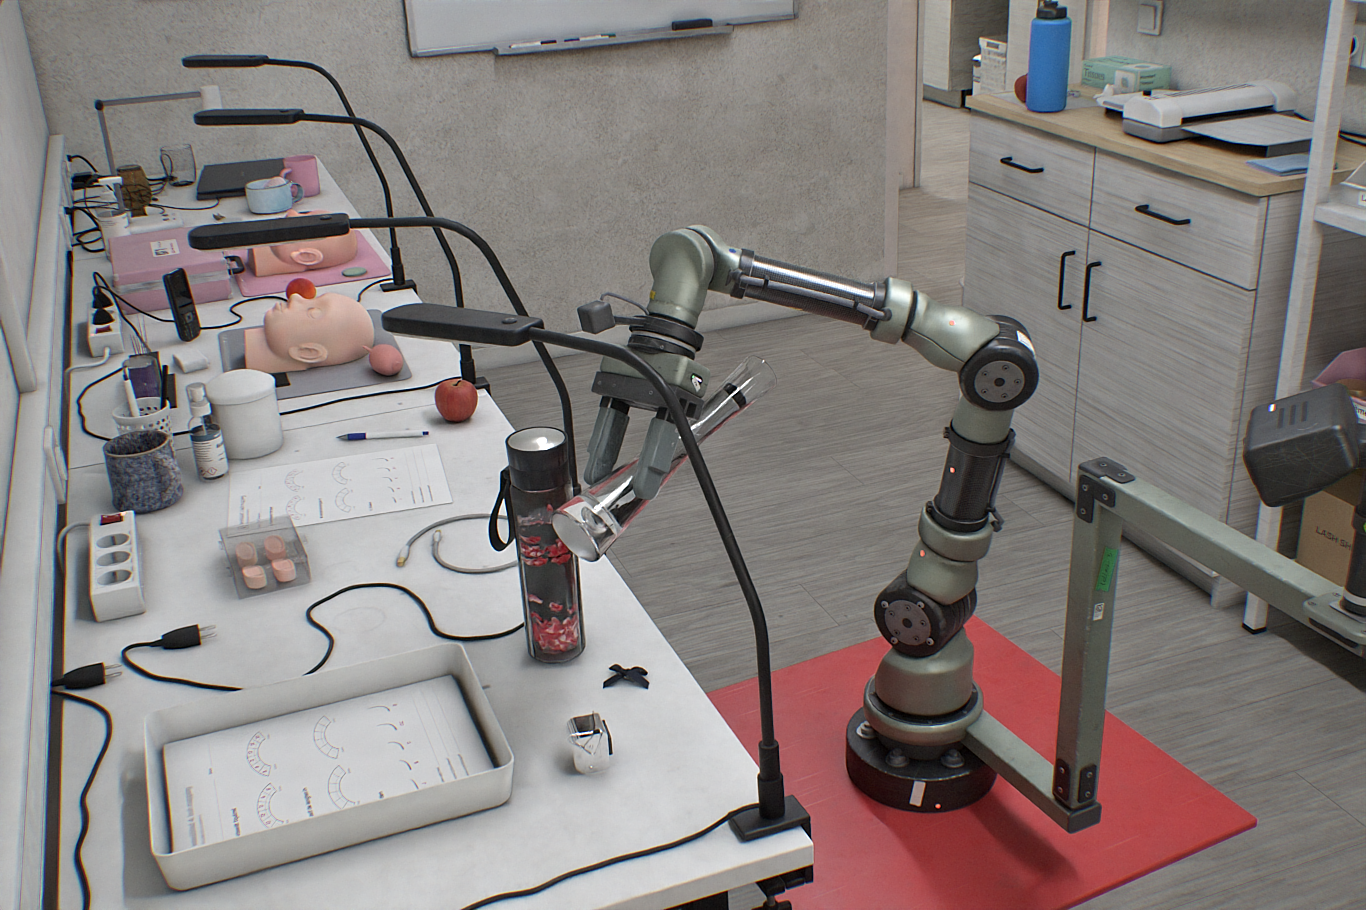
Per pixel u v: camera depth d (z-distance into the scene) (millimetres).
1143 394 3045
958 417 1394
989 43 7391
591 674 1547
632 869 1260
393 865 1280
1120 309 3063
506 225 4327
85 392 2397
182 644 1628
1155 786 1580
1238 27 3173
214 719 1458
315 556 1824
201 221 3401
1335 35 2403
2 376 1881
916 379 4232
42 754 1320
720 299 4685
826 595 3113
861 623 3001
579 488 1787
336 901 1240
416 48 4014
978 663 1818
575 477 1782
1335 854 2296
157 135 3877
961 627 1554
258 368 2425
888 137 4679
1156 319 2956
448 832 1318
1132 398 3084
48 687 1440
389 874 1269
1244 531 2929
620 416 1335
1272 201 2622
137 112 3837
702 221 4555
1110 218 3035
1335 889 2224
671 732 1444
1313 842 2324
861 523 3412
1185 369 2901
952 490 1433
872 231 4793
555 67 4197
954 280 5068
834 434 3895
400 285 2838
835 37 4478
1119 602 3030
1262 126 2869
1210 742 2577
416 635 1637
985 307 3575
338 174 4090
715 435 3925
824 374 4302
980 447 1389
